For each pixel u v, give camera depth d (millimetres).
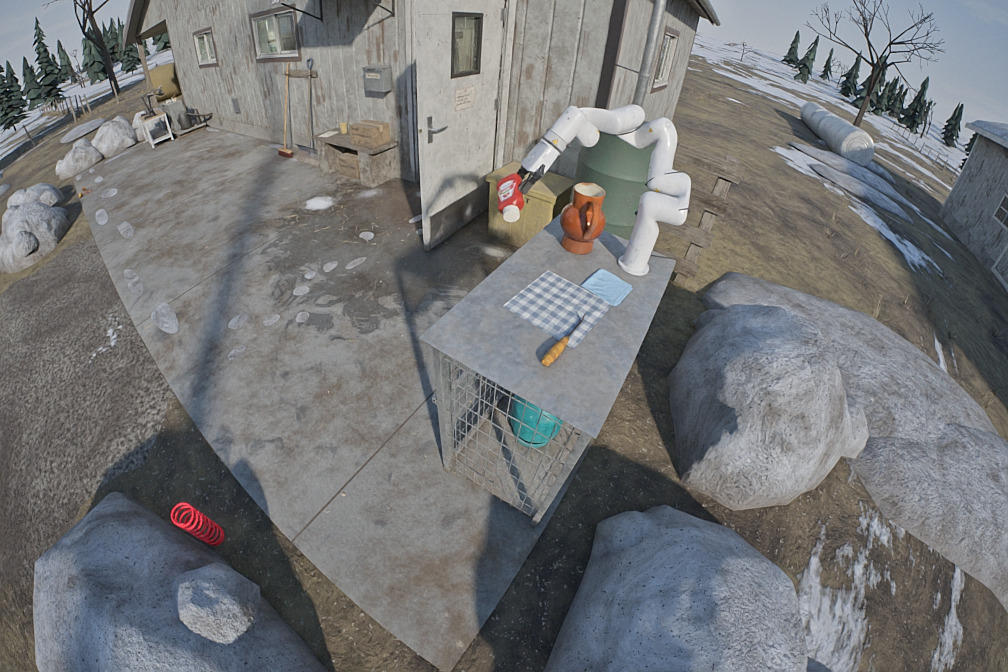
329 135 3929
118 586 765
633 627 995
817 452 1444
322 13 3160
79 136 7741
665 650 879
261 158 4600
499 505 1652
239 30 3983
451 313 1140
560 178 2922
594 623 1116
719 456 1613
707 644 830
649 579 1115
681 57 4242
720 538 1273
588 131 1032
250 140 5255
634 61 2569
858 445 1567
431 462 1785
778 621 884
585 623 1143
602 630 1062
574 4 2078
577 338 1099
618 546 1373
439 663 1142
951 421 1778
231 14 3856
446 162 2690
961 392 2078
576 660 1020
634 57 2530
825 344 1609
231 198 3698
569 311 1181
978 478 1330
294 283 2675
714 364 1780
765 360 1537
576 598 1336
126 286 2540
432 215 2844
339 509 1566
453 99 2405
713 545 1198
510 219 1079
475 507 1638
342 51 3371
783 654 762
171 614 813
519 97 2766
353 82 3570
